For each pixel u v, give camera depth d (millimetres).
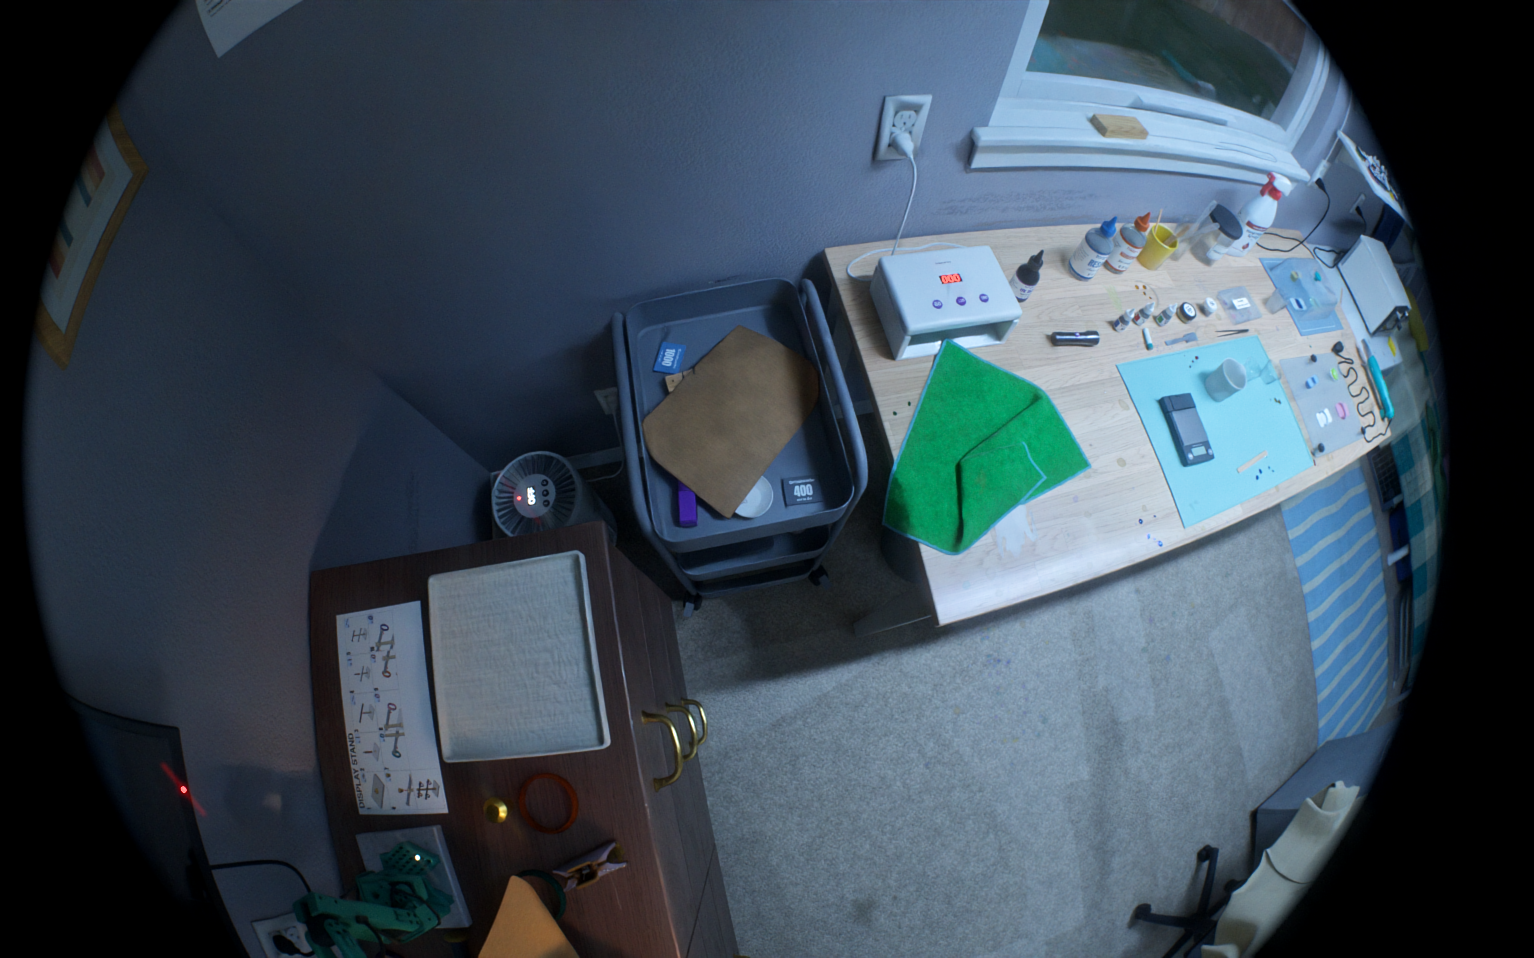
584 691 633
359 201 637
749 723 1356
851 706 1362
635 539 1542
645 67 580
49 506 226
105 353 343
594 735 614
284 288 720
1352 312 968
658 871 556
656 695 871
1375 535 1379
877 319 883
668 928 528
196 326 516
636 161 712
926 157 786
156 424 437
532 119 610
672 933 526
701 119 668
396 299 833
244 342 619
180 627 425
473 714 623
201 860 269
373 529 909
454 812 579
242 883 351
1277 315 888
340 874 543
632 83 597
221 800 392
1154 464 777
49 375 229
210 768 397
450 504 1251
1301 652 1280
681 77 603
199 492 504
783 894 1187
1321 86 530
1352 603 1298
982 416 814
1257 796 1121
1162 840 1136
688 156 722
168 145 399
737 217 851
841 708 1361
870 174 807
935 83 656
